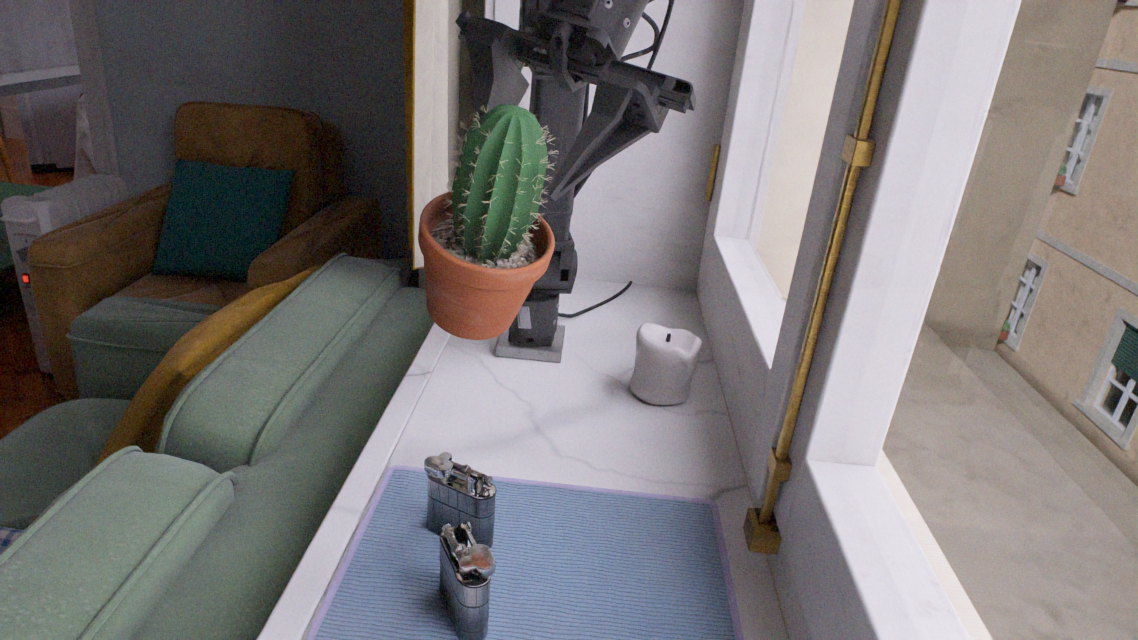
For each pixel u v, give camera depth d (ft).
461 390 2.600
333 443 2.663
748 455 2.256
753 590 1.816
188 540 2.045
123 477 2.130
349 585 1.702
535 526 1.953
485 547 1.555
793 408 1.699
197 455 2.495
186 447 2.491
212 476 2.283
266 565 2.087
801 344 1.704
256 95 7.596
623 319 3.308
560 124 2.406
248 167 6.747
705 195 3.372
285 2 7.191
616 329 3.201
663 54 3.262
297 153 6.877
